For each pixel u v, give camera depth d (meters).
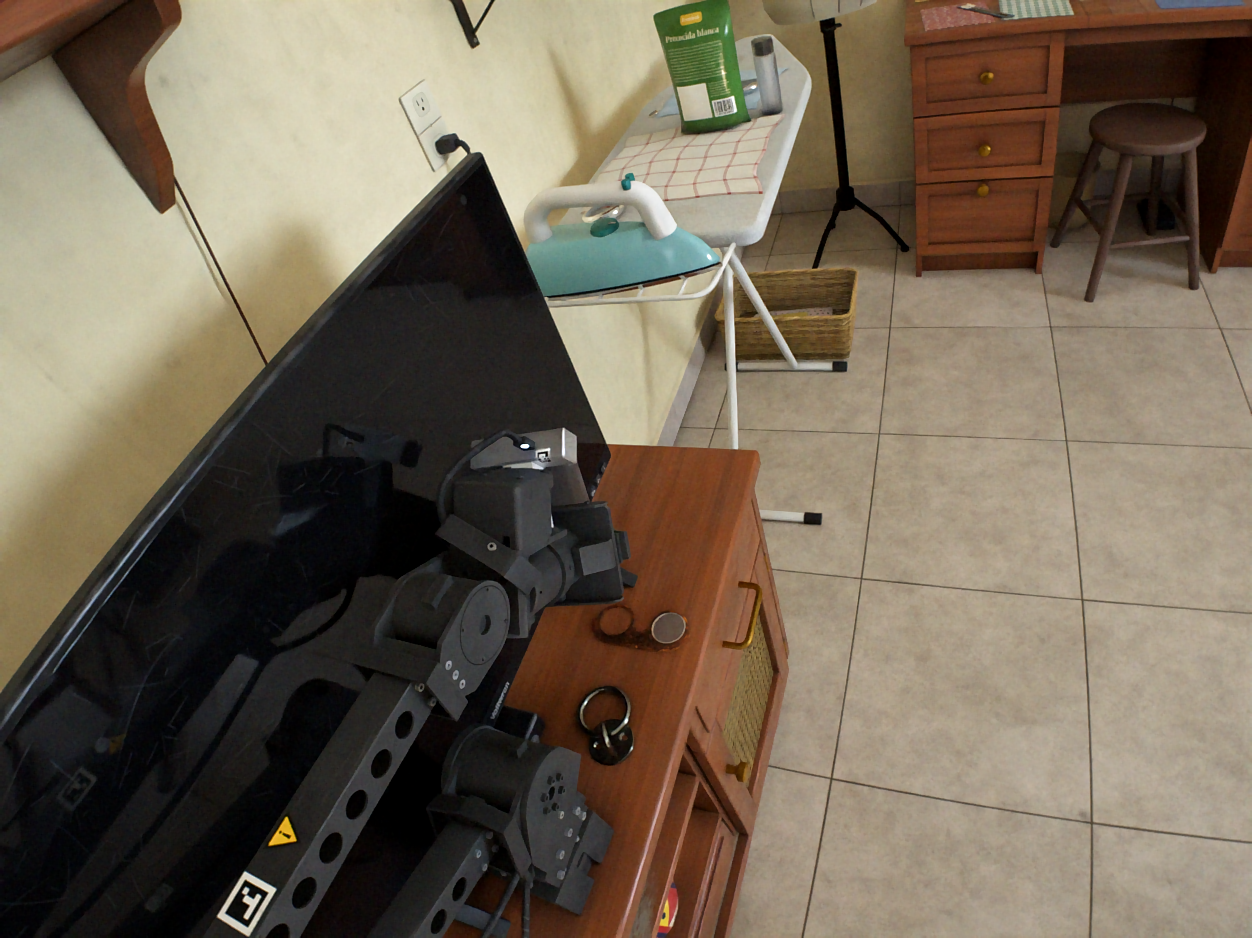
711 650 0.767
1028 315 1.855
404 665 0.414
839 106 1.956
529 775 0.506
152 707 0.369
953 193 1.855
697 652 0.743
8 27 0.309
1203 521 1.293
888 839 1.107
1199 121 1.513
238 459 0.420
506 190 1.143
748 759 1.093
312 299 0.795
